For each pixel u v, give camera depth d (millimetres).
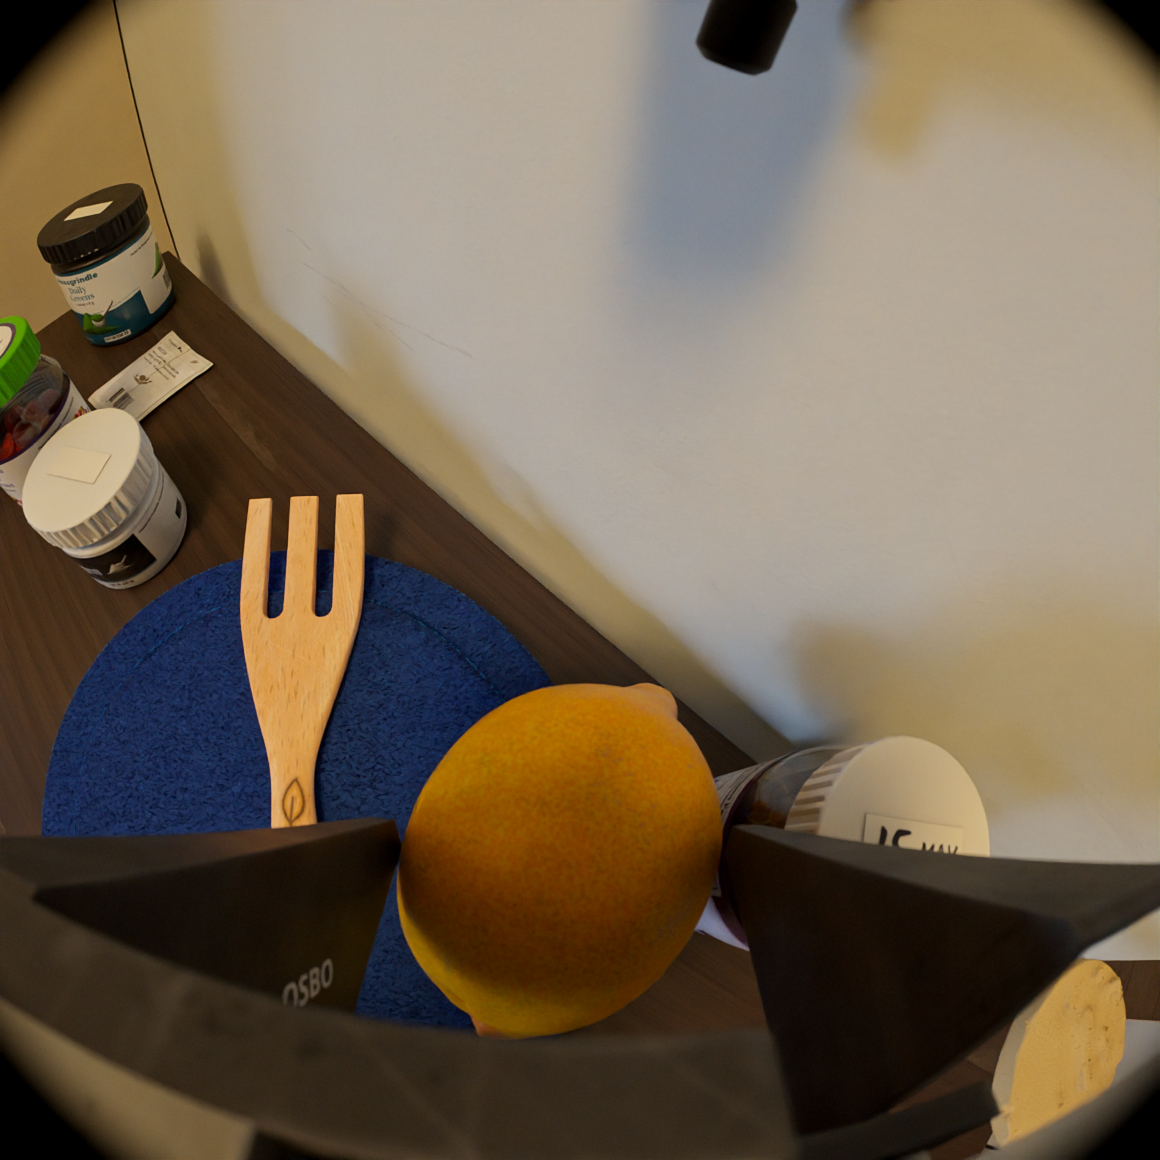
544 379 202
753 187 105
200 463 254
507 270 173
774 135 92
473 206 160
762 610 210
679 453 183
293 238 246
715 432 167
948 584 142
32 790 157
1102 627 110
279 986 54
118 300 253
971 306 91
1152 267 58
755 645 228
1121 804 132
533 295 174
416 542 260
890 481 135
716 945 200
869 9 60
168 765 163
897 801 118
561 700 123
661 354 159
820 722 233
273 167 210
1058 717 137
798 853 77
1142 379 72
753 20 50
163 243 378
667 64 92
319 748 183
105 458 176
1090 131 51
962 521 127
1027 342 87
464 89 125
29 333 151
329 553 225
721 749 243
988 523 121
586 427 206
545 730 113
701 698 293
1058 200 64
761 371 141
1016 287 82
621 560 253
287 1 122
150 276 267
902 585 155
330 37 130
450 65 120
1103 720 124
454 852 97
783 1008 72
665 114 103
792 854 79
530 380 208
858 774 120
